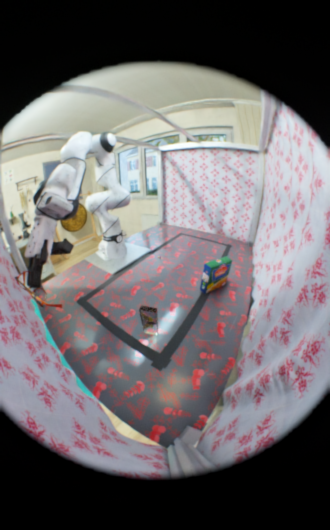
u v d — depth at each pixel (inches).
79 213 102.87
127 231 118.09
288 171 7.96
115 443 3.54
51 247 10.26
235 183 32.65
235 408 5.67
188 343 14.52
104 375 11.07
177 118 45.35
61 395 4.52
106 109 33.37
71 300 20.55
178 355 13.31
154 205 89.36
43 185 9.87
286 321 5.83
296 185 6.57
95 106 27.88
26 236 58.32
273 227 15.51
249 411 3.92
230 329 15.38
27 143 9.13
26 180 54.85
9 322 4.91
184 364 12.32
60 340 13.97
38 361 6.11
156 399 9.14
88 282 24.74
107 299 21.02
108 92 6.20
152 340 15.13
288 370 3.12
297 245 7.41
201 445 3.92
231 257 31.16
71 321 16.91
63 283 24.49
